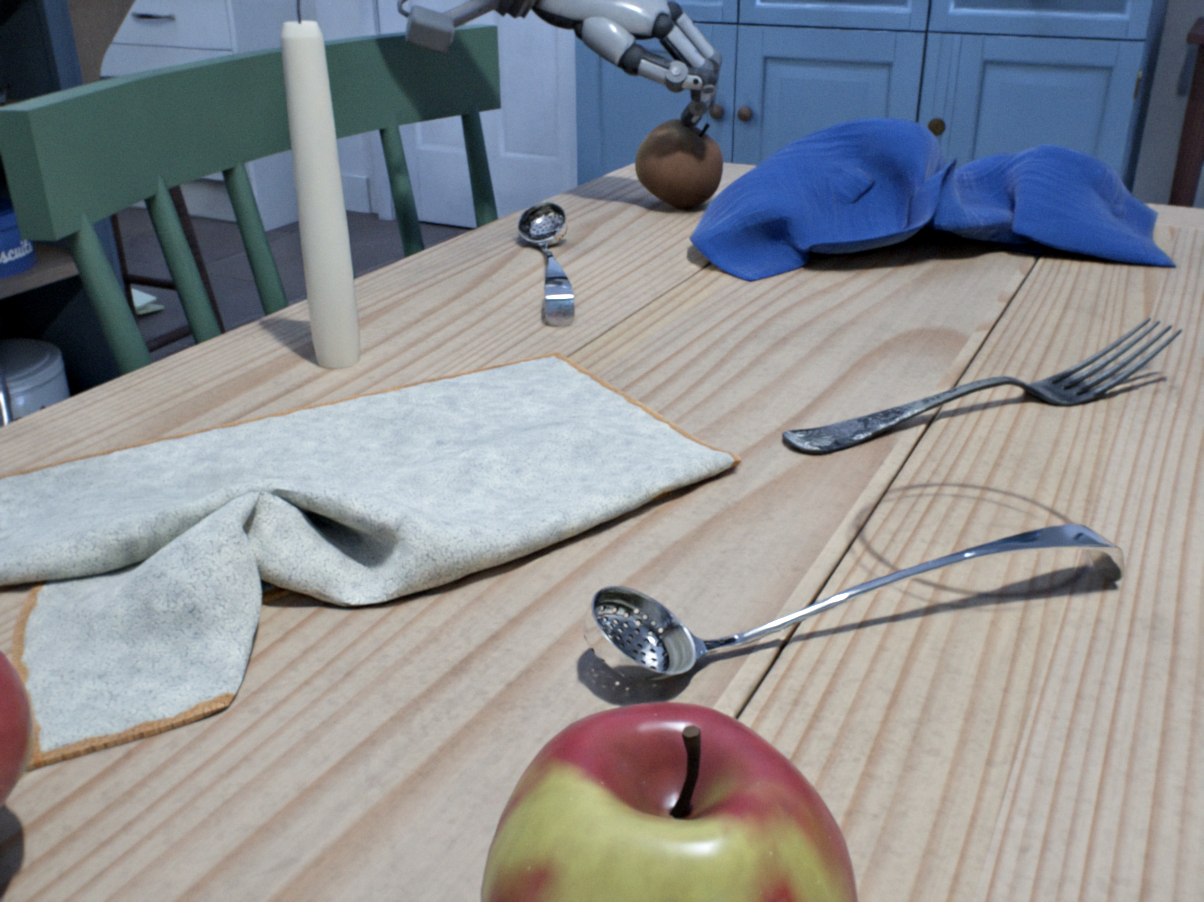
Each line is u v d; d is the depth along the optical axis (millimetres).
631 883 178
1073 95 2312
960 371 521
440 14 682
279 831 266
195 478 424
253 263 716
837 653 327
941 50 2395
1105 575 360
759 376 516
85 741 292
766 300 614
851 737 294
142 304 2872
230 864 257
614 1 705
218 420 477
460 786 279
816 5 2484
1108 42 2246
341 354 525
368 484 412
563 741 205
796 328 573
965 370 528
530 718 302
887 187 691
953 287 632
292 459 438
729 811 187
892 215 691
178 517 356
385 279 653
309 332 573
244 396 500
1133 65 2241
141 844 262
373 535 358
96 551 358
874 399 492
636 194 836
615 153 2842
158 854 259
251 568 335
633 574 366
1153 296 615
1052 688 312
